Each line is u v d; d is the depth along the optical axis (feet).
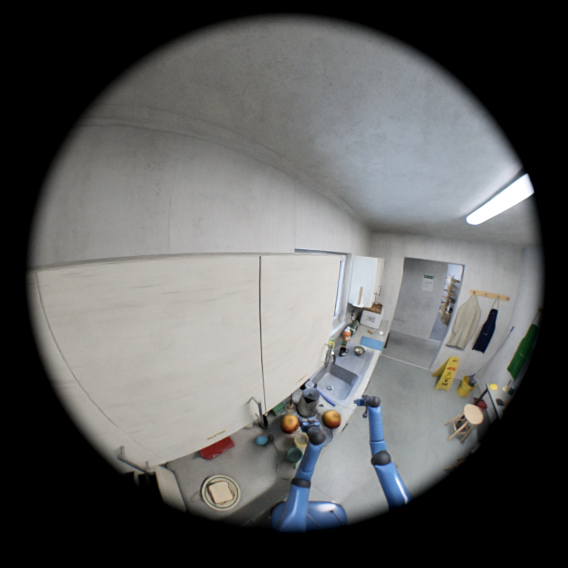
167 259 0.558
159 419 0.444
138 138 0.624
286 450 1.421
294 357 1.488
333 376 4.003
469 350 3.094
